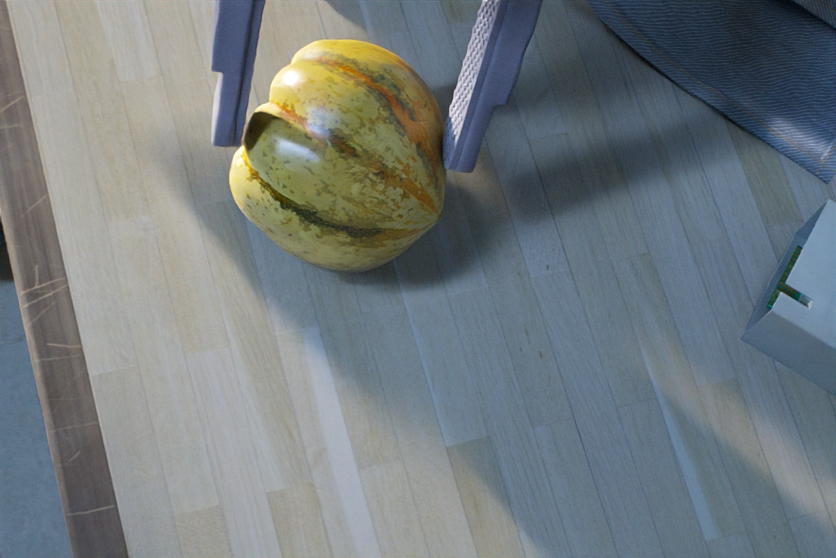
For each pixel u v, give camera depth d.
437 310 0.685
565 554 0.655
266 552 0.635
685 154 0.733
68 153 0.683
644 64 0.747
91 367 0.651
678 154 0.732
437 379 0.673
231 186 0.640
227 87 0.589
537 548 0.654
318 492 0.647
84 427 0.643
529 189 0.713
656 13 0.749
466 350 0.680
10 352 1.415
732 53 0.755
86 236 0.671
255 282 0.676
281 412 0.657
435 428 0.665
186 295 0.669
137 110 0.696
